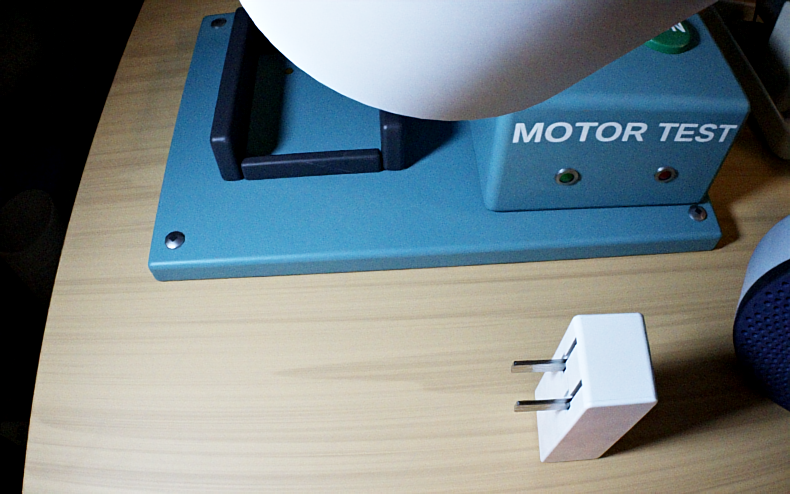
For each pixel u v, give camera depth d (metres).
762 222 0.271
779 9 0.297
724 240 0.266
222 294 0.255
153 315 0.250
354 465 0.217
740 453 0.212
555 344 0.241
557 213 0.257
